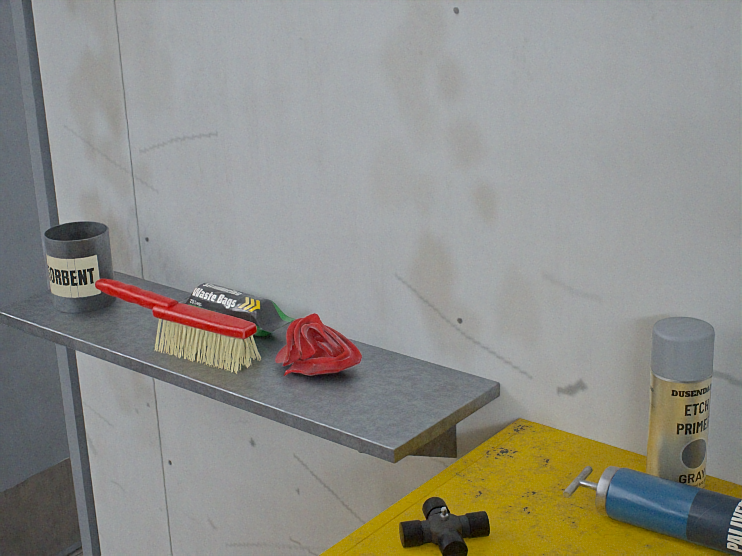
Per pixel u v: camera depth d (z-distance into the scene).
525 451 1.517
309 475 1.892
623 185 1.410
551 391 1.558
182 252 1.927
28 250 3.095
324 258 1.739
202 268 1.909
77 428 2.266
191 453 2.062
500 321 1.577
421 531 1.320
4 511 3.182
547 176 1.470
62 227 1.921
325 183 1.697
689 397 1.340
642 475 1.342
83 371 2.190
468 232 1.567
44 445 3.250
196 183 1.861
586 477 1.396
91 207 2.039
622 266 1.441
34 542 3.281
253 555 2.037
